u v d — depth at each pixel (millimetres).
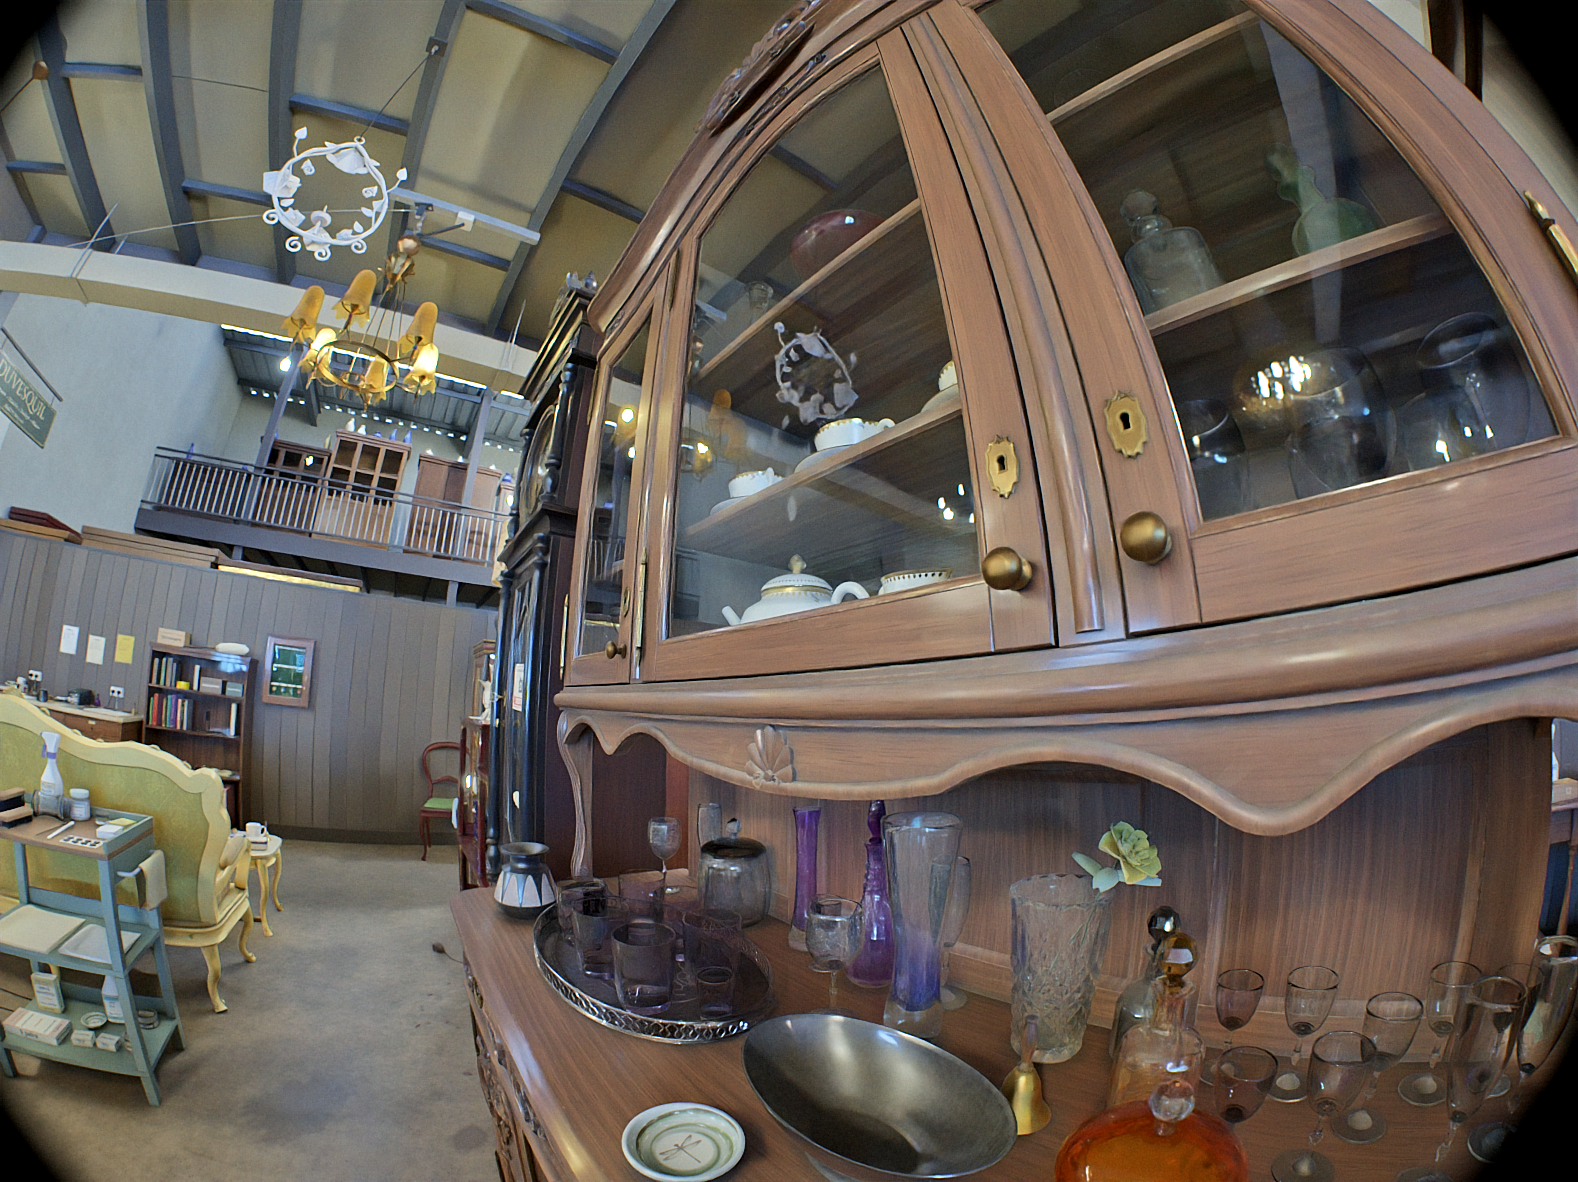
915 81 417
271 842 1989
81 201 790
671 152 1662
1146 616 237
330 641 3705
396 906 2519
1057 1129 273
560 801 1097
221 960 1320
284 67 843
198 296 1371
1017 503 308
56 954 449
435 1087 1120
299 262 1820
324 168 1375
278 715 3307
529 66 1213
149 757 1026
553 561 1187
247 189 1307
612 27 1122
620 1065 402
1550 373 65
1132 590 245
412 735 4032
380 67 1048
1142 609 239
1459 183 81
